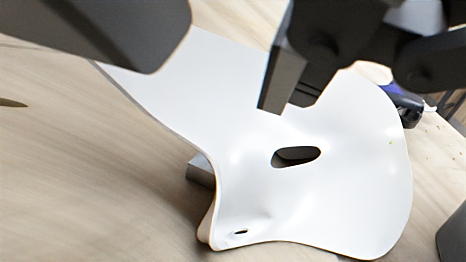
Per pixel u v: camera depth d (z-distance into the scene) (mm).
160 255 143
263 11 395
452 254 218
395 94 341
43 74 192
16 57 195
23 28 55
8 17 53
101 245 142
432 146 385
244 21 344
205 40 146
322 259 177
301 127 193
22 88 183
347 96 201
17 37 58
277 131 180
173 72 137
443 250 229
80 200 152
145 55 60
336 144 202
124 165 166
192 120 141
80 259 139
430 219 266
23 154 161
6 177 154
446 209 293
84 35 53
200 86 145
